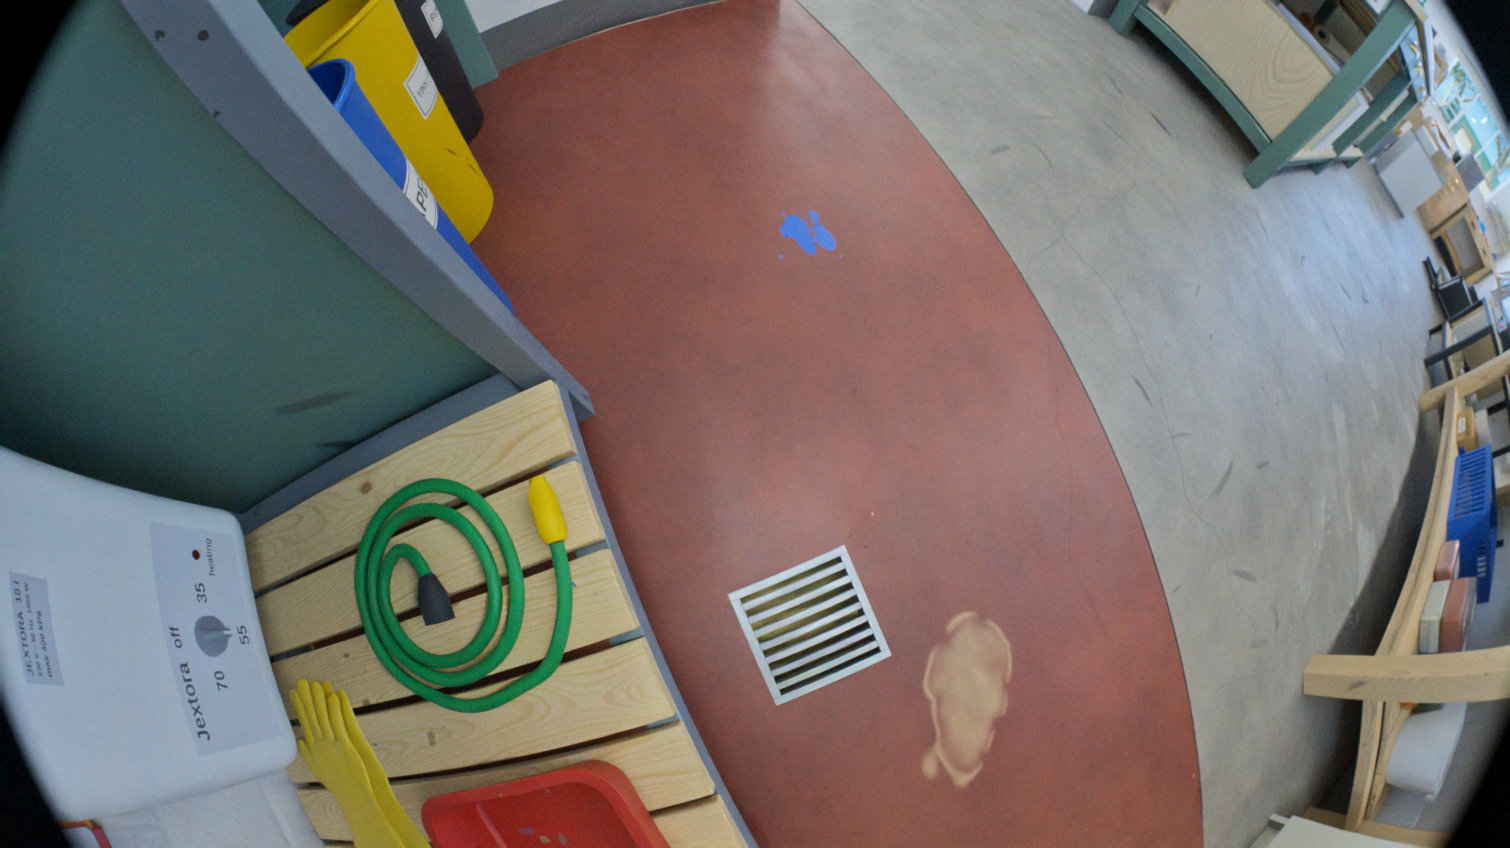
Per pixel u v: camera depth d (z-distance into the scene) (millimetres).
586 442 604
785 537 579
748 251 673
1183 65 936
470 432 442
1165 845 435
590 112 750
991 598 560
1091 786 484
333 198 173
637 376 626
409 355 397
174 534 211
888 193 705
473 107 703
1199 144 814
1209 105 883
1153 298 676
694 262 668
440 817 290
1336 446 615
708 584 564
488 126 750
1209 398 633
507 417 446
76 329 92
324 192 166
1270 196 798
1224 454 609
